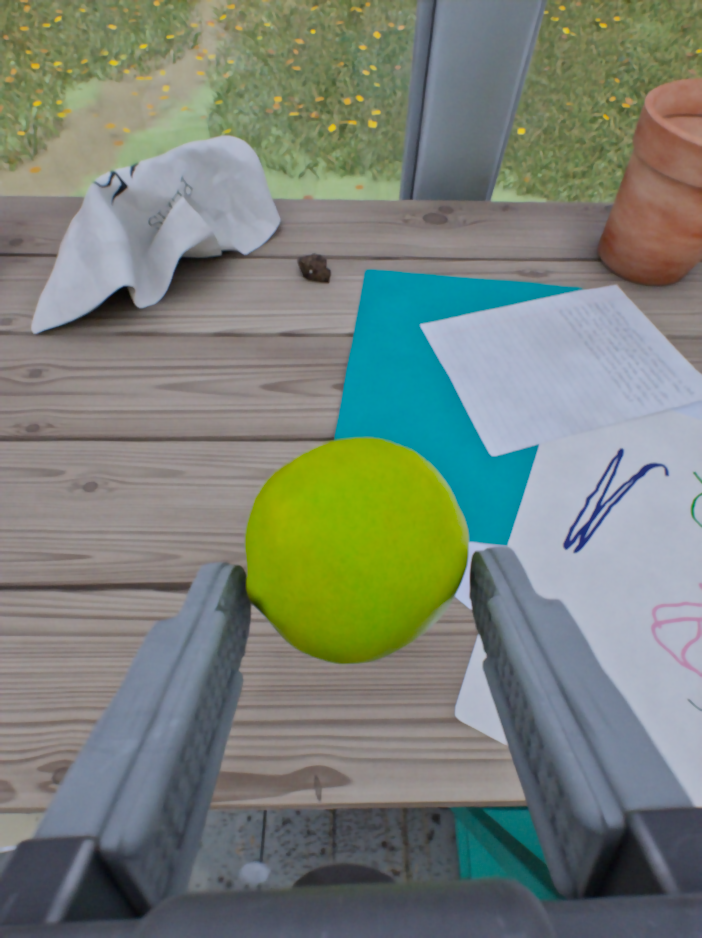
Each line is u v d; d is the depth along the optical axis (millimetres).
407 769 213
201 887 788
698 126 369
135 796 66
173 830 77
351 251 425
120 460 300
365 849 818
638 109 2331
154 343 358
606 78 2480
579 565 264
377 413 323
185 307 380
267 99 2253
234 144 400
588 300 390
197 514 280
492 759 216
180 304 382
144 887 67
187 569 262
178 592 255
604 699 76
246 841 821
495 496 288
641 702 229
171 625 98
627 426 319
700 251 368
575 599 254
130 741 73
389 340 363
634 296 398
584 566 264
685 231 350
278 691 230
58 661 235
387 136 2161
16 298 383
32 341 356
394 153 2070
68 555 265
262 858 809
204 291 392
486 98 414
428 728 222
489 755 217
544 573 262
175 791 79
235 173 397
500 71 397
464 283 402
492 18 365
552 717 74
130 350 353
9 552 266
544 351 356
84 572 260
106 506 282
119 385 334
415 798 207
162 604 251
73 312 347
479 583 119
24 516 278
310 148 2099
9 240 425
